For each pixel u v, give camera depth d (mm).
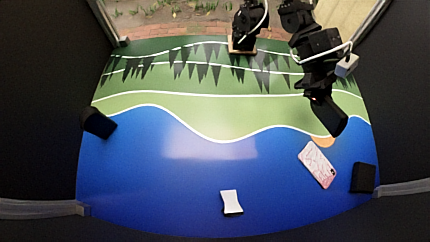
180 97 487
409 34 184
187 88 501
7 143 119
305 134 448
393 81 323
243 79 520
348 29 930
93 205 338
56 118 301
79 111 408
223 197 342
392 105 340
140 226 331
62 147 320
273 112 475
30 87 195
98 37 457
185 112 467
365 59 465
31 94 201
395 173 292
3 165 95
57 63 282
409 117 252
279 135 446
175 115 463
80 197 341
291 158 419
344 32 994
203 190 382
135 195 366
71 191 325
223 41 595
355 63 224
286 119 467
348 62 217
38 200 181
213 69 534
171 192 377
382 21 299
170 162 409
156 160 409
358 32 447
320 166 396
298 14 261
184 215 354
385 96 376
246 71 535
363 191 314
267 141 438
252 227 343
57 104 303
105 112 461
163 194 373
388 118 363
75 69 368
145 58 554
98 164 391
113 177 381
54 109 292
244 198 376
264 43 601
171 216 351
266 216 355
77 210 294
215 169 405
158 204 361
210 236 332
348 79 556
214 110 472
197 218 352
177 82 509
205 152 423
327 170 391
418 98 204
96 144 416
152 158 410
